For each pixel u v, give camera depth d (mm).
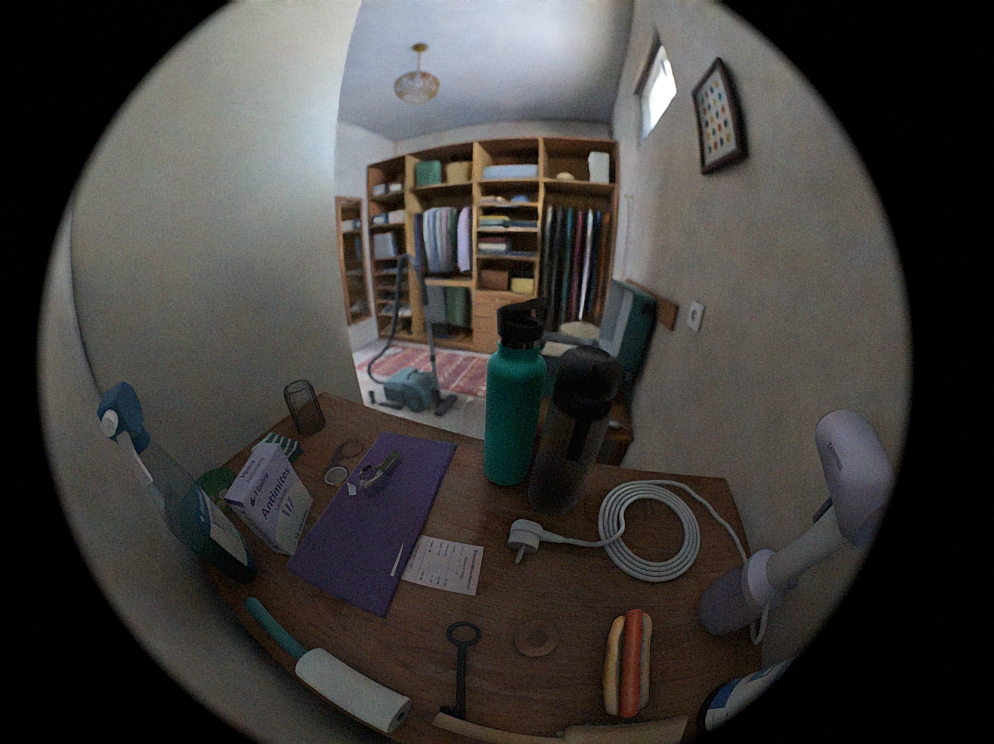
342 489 330
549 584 215
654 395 868
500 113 1909
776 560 73
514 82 1303
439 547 263
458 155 2241
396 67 1019
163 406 227
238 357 391
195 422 296
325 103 362
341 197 2119
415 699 90
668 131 573
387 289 3235
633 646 108
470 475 375
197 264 263
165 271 202
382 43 701
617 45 572
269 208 374
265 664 73
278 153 332
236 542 169
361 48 700
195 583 104
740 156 229
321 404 531
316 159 431
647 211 1034
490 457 342
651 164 862
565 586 210
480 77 1252
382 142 2359
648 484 323
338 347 679
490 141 1850
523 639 152
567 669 118
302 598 170
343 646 131
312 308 566
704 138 339
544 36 671
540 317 2539
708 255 502
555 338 1778
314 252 530
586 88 1211
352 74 980
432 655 141
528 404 287
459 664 129
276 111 265
